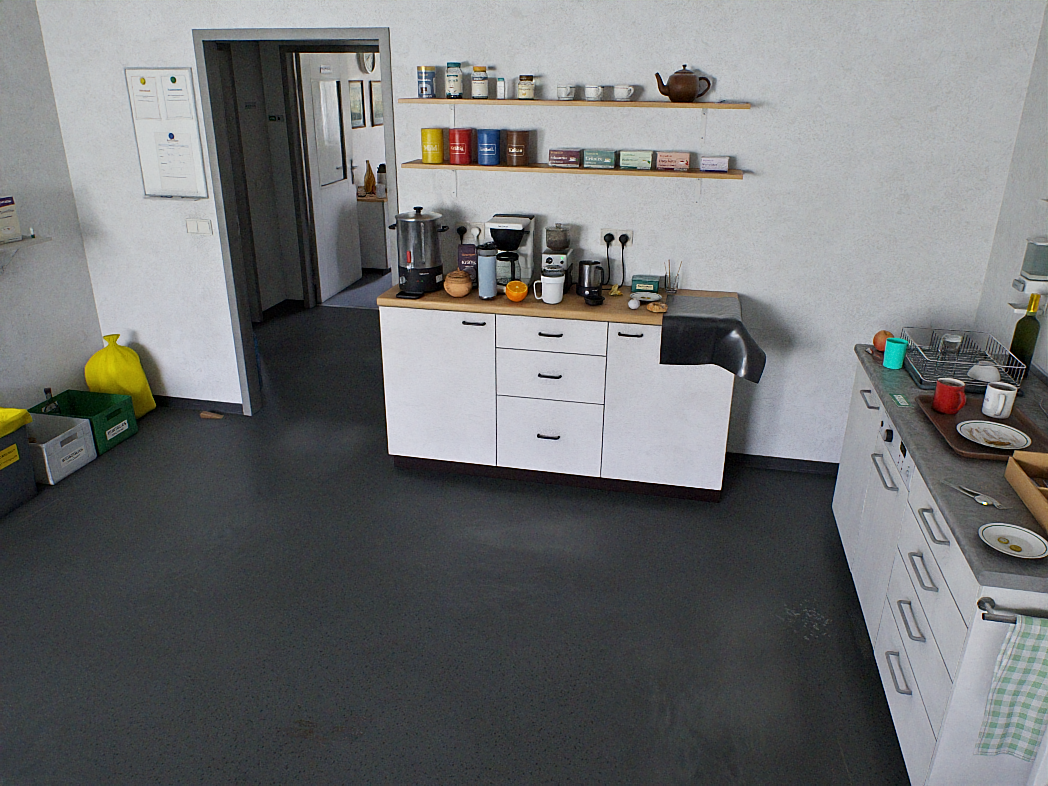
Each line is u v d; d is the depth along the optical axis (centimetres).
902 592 227.6
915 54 314.9
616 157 346.3
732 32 326.1
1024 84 310.5
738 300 351.4
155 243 421.8
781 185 344.0
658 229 362.4
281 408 458.6
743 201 349.9
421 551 322.2
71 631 273.5
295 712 240.0
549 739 231.2
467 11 345.2
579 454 359.9
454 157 353.8
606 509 354.8
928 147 326.1
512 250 353.2
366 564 313.3
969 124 319.8
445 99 339.7
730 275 363.1
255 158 592.6
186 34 375.9
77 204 423.3
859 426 300.3
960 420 240.4
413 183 379.2
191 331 437.6
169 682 251.1
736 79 332.3
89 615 281.7
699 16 326.5
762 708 243.1
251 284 607.0
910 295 349.3
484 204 375.5
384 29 354.4
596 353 340.1
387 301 350.2
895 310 353.0
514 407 358.2
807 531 338.8
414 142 371.7
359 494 365.5
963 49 310.6
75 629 274.5
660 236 363.3
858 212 341.3
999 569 167.7
